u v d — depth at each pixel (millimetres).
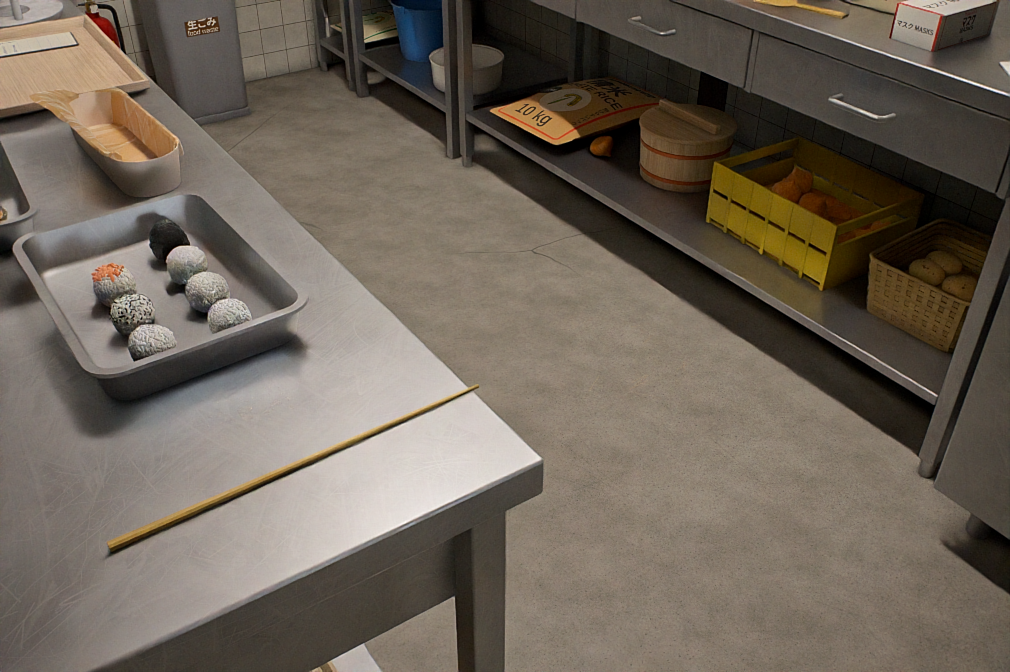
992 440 1611
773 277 2239
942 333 1978
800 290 2192
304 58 3947
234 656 746
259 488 745
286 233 1082
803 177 2368
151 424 808
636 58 3147
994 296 1699
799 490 1939
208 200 1052
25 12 1730
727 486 1948
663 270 2648
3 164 1213
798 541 1825
